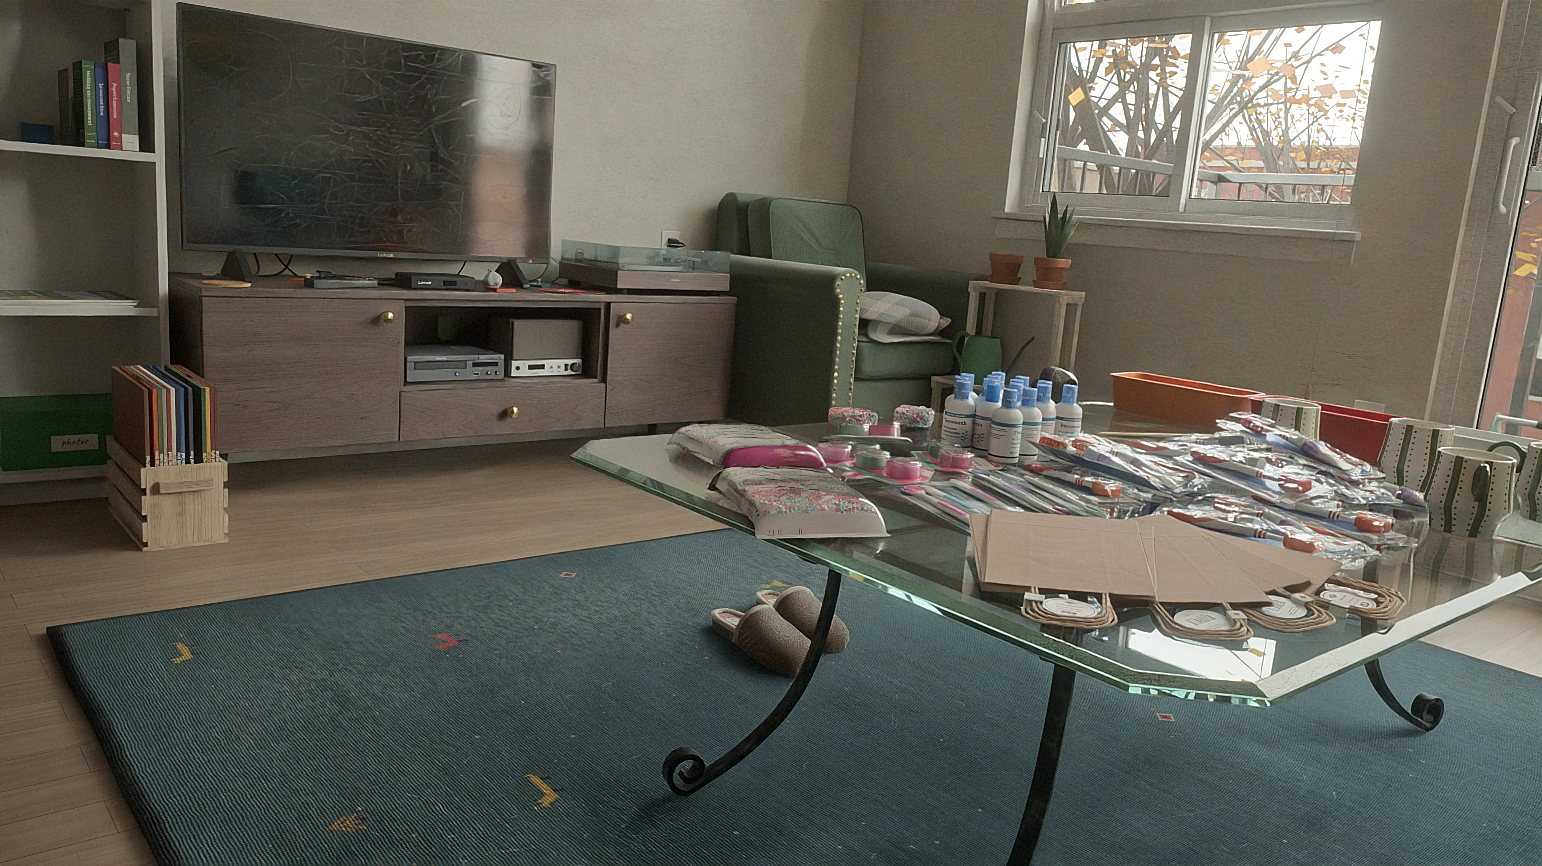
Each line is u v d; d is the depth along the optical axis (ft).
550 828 4.428
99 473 8.275
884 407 11.402
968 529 3.976
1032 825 3.922
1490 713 6.326
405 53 9.417
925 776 5.087
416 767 4.816
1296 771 5.424
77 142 8.072
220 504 7.575
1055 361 10.885
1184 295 10.471
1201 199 10.700
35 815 4.283
